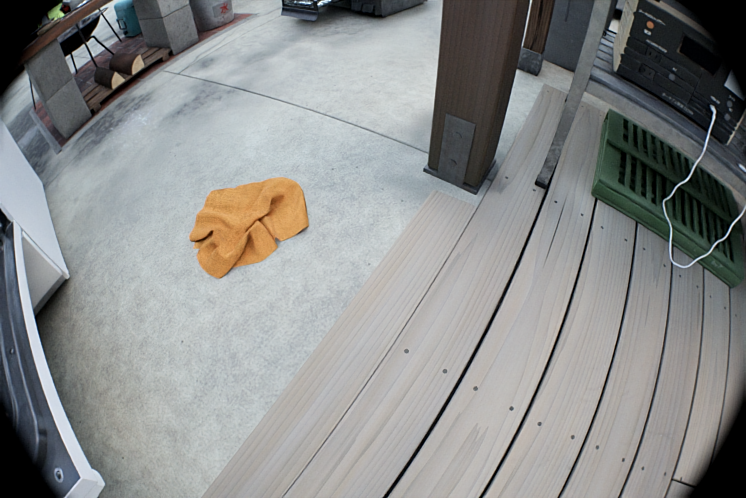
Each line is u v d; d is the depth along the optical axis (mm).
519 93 983
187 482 426
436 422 492
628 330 542
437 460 451
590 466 415
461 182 737
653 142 795
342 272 643
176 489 416
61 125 926
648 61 433
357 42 1185
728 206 629
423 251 657
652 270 611
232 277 641
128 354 547
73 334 561
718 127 401
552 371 516
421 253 655
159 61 1251
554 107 932
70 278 640
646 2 353
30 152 1009
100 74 1095
